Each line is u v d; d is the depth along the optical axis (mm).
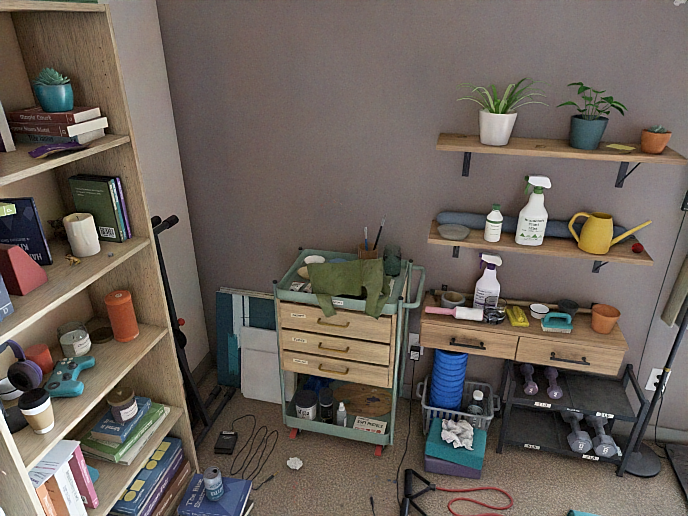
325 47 1739
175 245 2129
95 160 1363
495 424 2204
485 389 2233
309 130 1891
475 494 1877
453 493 1881
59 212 1452
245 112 1923
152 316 1580
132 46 1718
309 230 2089
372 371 1814
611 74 1560
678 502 1849
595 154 1497
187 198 2170
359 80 1761
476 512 1809
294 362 1890
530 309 1888
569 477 1949
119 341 1508
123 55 1679
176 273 2162
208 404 2276
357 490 1891
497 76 1644
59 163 1083
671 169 1640
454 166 1815
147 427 1625
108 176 1362
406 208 1935
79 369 1356
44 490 1195
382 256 2058
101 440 1547
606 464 2007
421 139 1800
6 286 1128
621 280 1851
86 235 1301
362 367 1817
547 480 1936
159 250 1822
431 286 2064
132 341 1516
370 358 1789
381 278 1689
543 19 1540
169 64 1912
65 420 1216
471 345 1847
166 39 1870
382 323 1706
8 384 1313
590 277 1875
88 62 1235
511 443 2021
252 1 1731
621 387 1983
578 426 2021
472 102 1700
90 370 1390
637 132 1616
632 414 1847
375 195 1943
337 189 1972
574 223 1752
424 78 1704
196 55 1869
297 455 2043
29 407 1123
